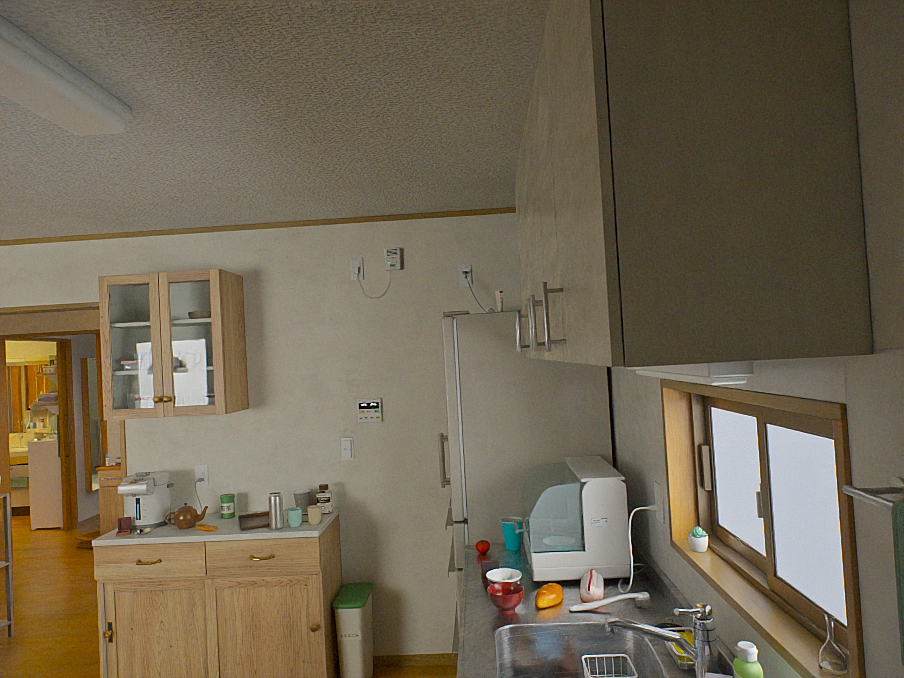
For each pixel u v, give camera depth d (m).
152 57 1.554
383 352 3.400
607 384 2.629
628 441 2.401
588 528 2.104
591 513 2.105
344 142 2.235
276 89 1.773
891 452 0.857
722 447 1.753
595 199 0.950
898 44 0.803
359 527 3.382
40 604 4.556
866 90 0.872
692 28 0.908
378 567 3.373
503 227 3.387
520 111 2.035
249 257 3.446
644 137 0.907
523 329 2.554
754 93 0.902
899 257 0.824
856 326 0.887
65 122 1.710
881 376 0.870
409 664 3.346
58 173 2.404
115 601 3.030
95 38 1.451
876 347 0.882
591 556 2.101
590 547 2.102
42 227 3.257
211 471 3.426
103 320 3.145
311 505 3.397
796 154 0.897
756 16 0.904
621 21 0.913
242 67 1.632
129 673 3.019
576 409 2.632
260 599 2.981
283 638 2.972
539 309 1.872
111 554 2.987
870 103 0.865
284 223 3.430
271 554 2.950
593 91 0.921
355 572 3.378
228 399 3.153
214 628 2.979
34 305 3.494
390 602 3.365
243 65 1.621
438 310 3.392
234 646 2.981
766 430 1.406
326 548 3.075
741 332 0.894
